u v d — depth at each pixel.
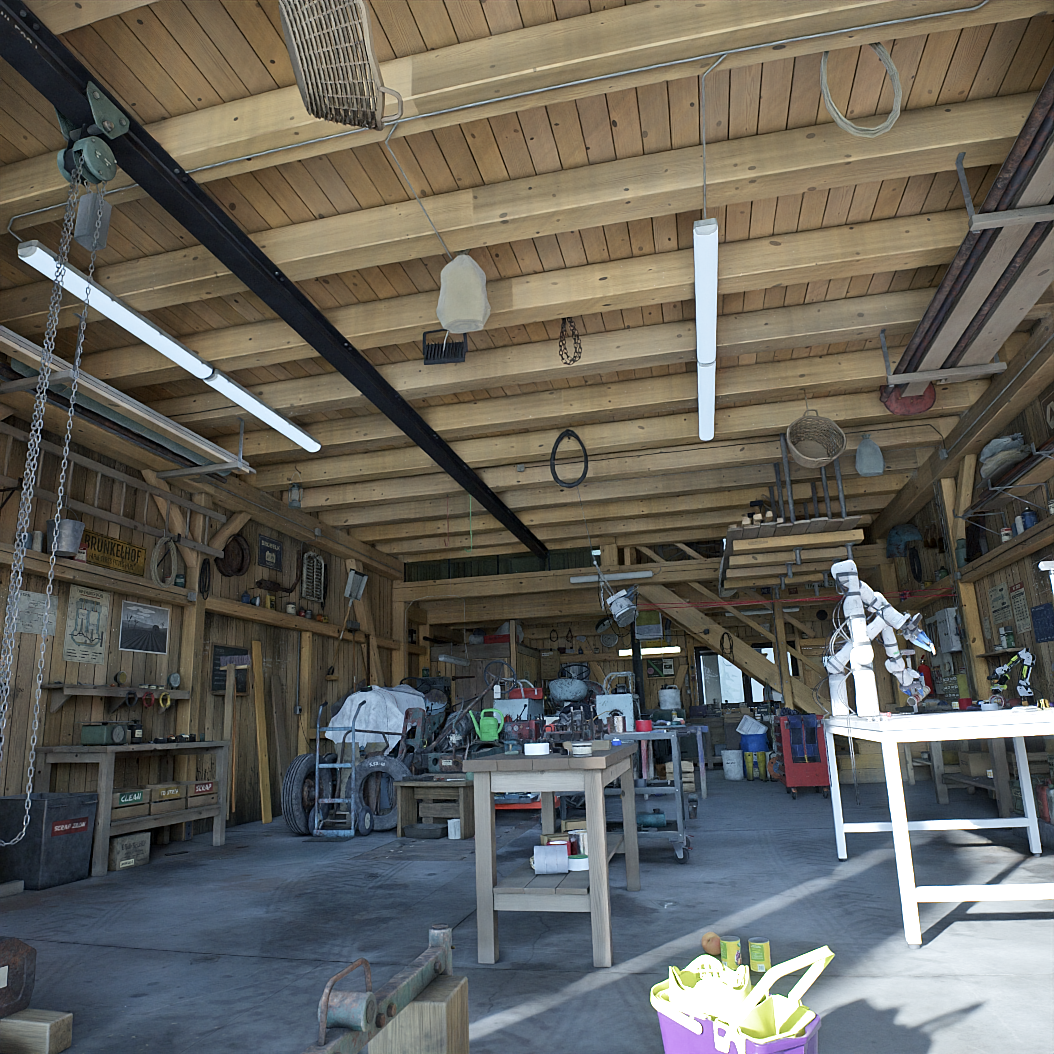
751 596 10.821
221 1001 2.565
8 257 4.301
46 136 3.424
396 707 8.213
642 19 2.881
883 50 2.861
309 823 6.515
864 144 3.488
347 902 4.038
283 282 4.295
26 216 3.619
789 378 6.005
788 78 3.297
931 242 4.200
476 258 4.574
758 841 5.432
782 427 6.858
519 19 2.972
